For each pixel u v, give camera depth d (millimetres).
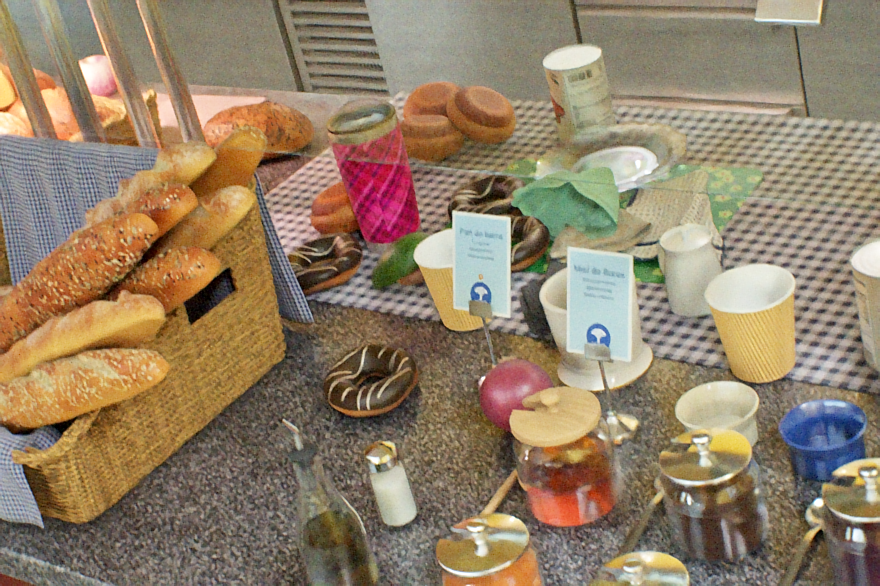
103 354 1666
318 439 1820
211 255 1684
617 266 1627
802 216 1987
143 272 1725
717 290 1726
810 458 1543
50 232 2172
